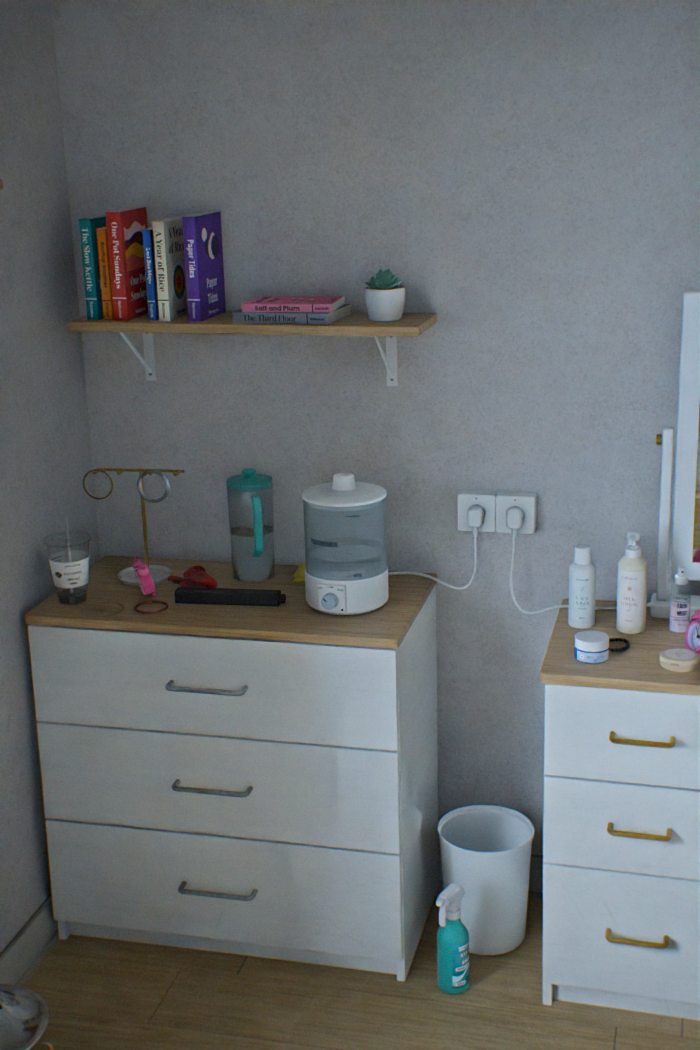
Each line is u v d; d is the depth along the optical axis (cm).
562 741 268.3
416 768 298.1
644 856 270.8
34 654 293.3
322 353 304.3
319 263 298.8
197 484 320.5
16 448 289.7
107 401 320.2
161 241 288.2
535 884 327.1
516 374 295.2
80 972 302.7
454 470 304.5
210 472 318.9
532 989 292.7
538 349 292.5
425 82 283.0
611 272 284.5
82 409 319.3
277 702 282.5
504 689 316.3
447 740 323.4
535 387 295.0
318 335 303.4
